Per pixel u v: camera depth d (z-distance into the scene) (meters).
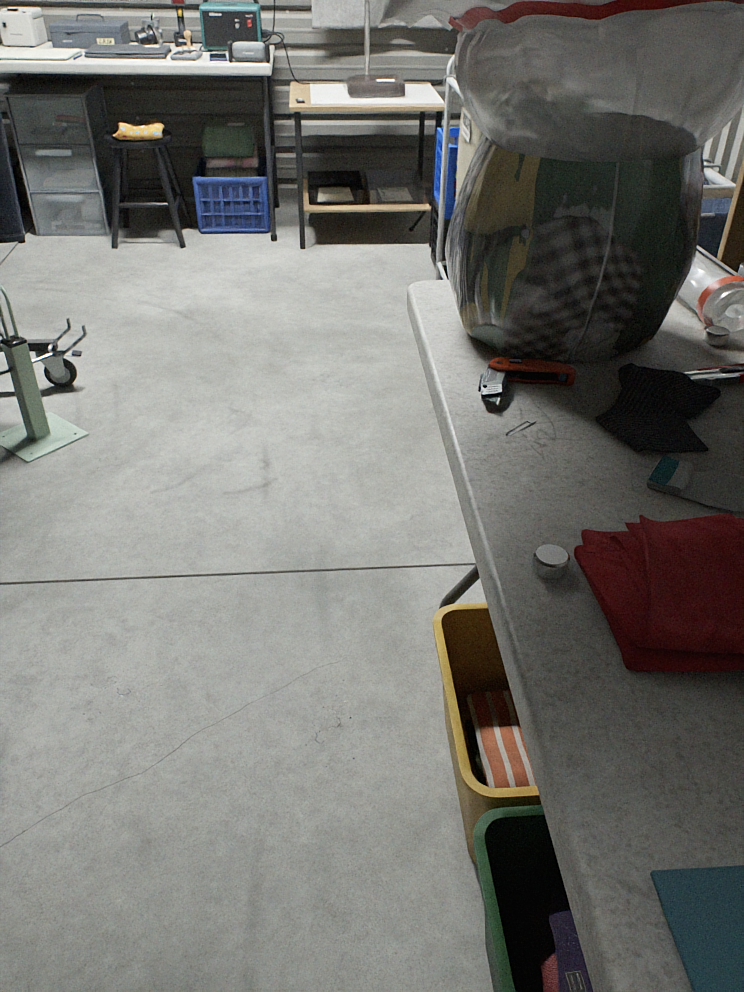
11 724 1.545
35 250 3.677
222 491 2.172
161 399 2.578
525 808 1.131
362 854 1.339
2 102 3.953
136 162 4.150
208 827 1.376
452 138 4.199
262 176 4.135
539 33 0.911
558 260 1.039
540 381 1.106
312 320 3.095
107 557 1.945
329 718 1.563
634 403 1.045
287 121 4.109
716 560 0.780
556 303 1.080
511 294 1.089
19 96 3.495
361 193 3.707
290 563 1.934
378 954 1.213
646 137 0.943
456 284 1.194
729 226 1.384
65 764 1.474
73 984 1.177
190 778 1.452
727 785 0.600
